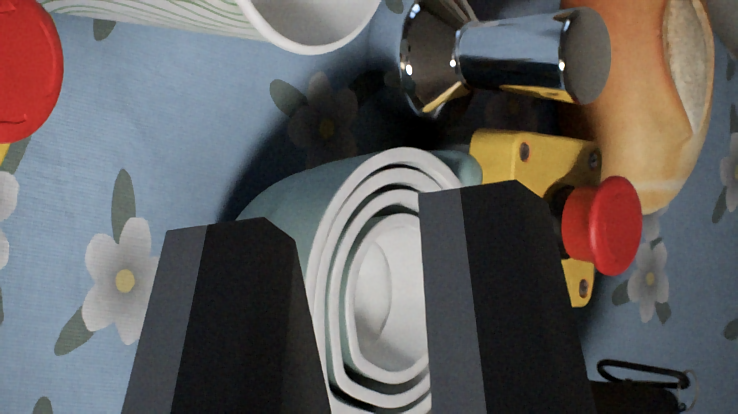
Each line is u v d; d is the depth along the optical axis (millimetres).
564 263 733
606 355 873
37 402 581
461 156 660
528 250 116
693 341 945
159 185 620
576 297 742
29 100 459
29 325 576
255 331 112
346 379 596
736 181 975
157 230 620
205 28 517
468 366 103
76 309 592
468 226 121
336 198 586
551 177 721
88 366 598
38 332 579
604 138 800
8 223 567
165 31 618
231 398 104
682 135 804
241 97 651
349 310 595
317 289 583
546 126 818
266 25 492
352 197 596
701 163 941
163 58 618
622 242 708
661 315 915
